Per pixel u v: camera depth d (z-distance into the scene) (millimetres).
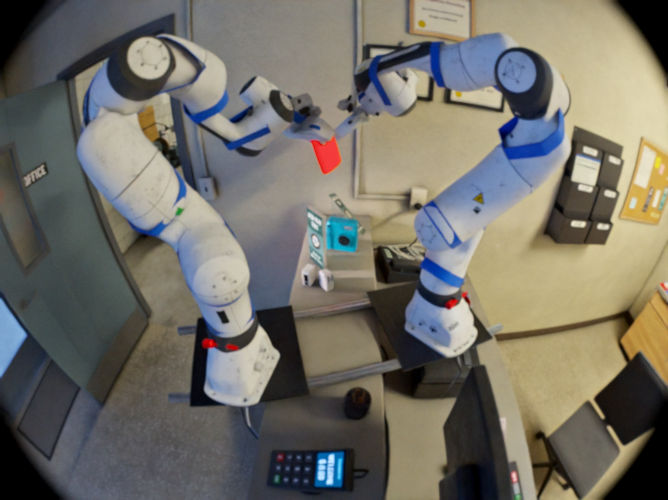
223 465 1153
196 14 813
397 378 786
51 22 628
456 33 817
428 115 1039
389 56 534
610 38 581
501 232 1320
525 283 1511
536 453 1028
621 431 574
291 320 763
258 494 383
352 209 1315
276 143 1155
